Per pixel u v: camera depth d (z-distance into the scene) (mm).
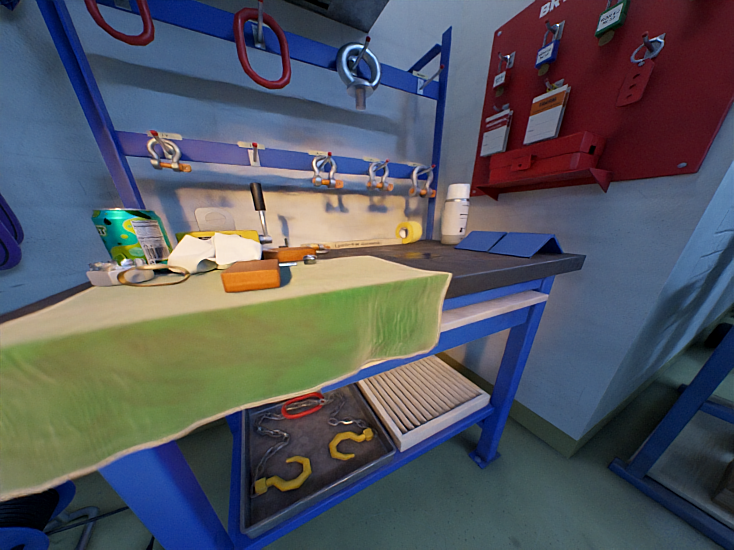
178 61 484
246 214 639
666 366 1068
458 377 682
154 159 391
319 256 450
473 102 737
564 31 510
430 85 606
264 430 534
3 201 439
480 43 683
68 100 439
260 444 514
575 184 547
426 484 636
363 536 533
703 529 528
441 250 514
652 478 644
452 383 657
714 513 534
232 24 408
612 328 549
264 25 426
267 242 488
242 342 183
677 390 960
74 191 483
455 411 558
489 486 629
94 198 499
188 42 481
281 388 212
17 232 457
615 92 463
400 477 653
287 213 686
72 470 151
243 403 202
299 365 214
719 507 542
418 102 747
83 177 481
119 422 160
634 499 597
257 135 588
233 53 517
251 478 447
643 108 436
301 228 719
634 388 835
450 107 804
